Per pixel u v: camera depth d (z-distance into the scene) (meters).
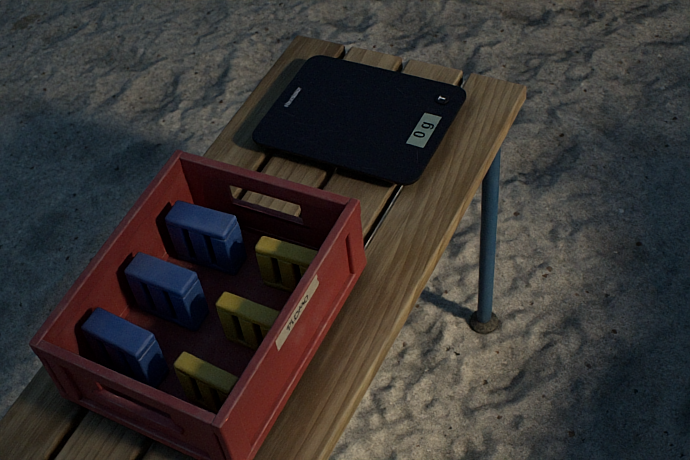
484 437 1.377
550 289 1.508
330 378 0.976
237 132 1.241
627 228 1.546
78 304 0.978
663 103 1.701
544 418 1.372
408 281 1.029
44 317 1.723
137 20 2.244
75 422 1.026
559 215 1.596
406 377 1.472
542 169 1.669
